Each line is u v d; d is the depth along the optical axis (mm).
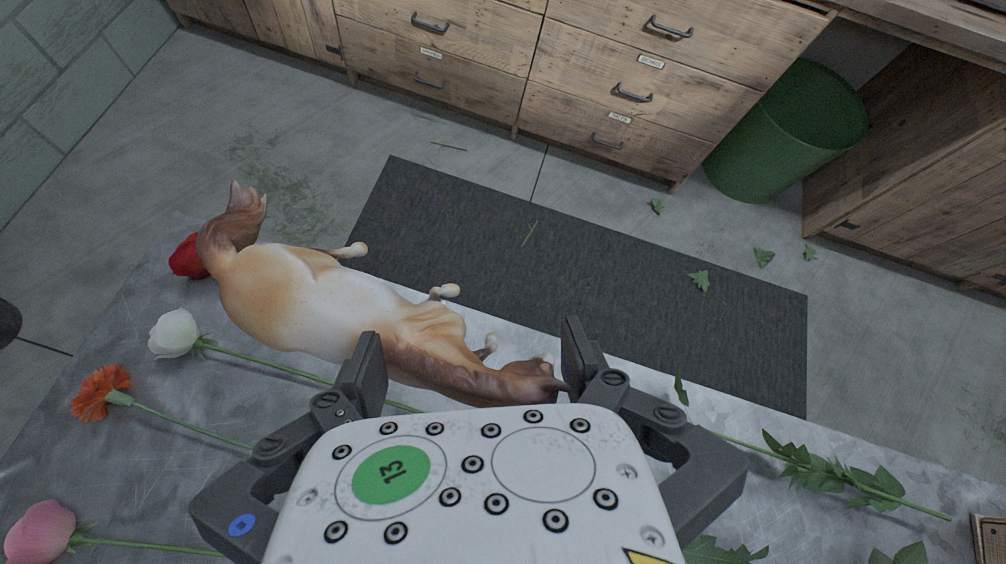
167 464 510
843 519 592
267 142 1713
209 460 517
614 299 1662
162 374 544
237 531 124
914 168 1460
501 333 622
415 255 1618
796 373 1653
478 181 1779
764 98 1887
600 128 1656
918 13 1060
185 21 1828
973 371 1769
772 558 562
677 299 1699
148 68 1763
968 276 1781
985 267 1711
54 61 1443
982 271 1735
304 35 1674
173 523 490
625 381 165
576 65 1452
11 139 1396
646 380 626
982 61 1126
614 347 1594
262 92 1795
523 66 1514
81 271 1442
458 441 128
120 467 503
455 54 1553
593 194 1833
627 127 1615
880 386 1687
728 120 1468
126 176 1583
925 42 1125
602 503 106
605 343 1593
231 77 1801
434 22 1463
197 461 515
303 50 1743
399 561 95
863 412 1638
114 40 1610
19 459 493
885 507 556
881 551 583
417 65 1644
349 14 1532
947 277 1905
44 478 489
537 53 1454
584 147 1766
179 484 504
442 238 1658
